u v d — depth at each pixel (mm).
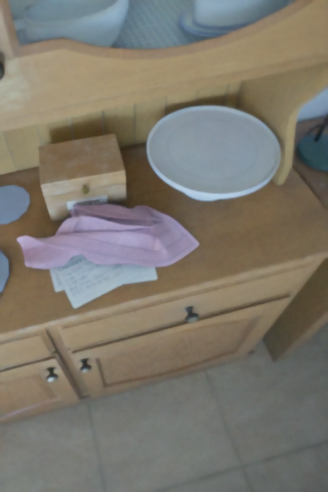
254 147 803
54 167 785
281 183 865
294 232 785
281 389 1337
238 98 945
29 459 1271
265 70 541
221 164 780
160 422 1306
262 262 749
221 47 472
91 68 454
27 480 1235
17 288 759
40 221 860
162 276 748
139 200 874
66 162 791
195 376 1388
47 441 1299
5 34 400
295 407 1299
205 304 828
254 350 1427
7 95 456
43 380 1013
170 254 766
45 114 514
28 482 1232
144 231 775
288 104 756
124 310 763
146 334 894
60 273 770
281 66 542
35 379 979
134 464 1237
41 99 471
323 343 1421
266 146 801
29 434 1317
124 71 467
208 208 843
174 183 750
